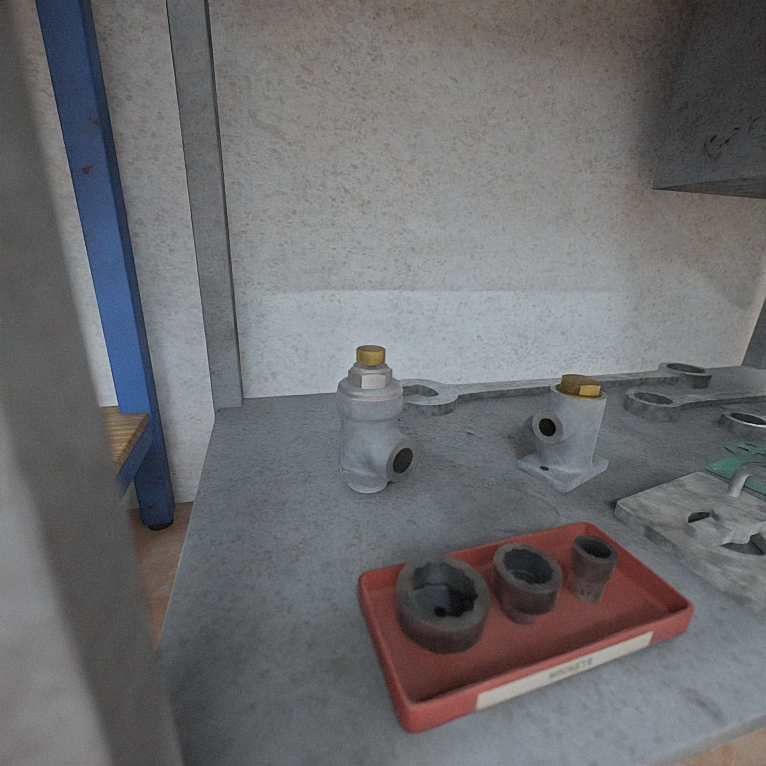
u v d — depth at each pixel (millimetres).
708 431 555
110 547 97
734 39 510
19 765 83
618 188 708
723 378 794
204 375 626
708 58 541
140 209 531
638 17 619
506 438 514
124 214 495
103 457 96
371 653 240
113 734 92
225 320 537
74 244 525
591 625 259
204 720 204
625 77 645
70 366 83
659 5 621
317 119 551
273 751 192
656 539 336
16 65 71
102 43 467
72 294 86
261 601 271
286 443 482
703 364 915
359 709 211
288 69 523
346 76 543
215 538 326
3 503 65
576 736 202
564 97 630
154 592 513
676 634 253
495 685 206
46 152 79
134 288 515
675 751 199
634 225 742
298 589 282
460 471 435
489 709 213
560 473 418
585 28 604
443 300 691
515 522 358
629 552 296
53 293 78
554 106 630
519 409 607
